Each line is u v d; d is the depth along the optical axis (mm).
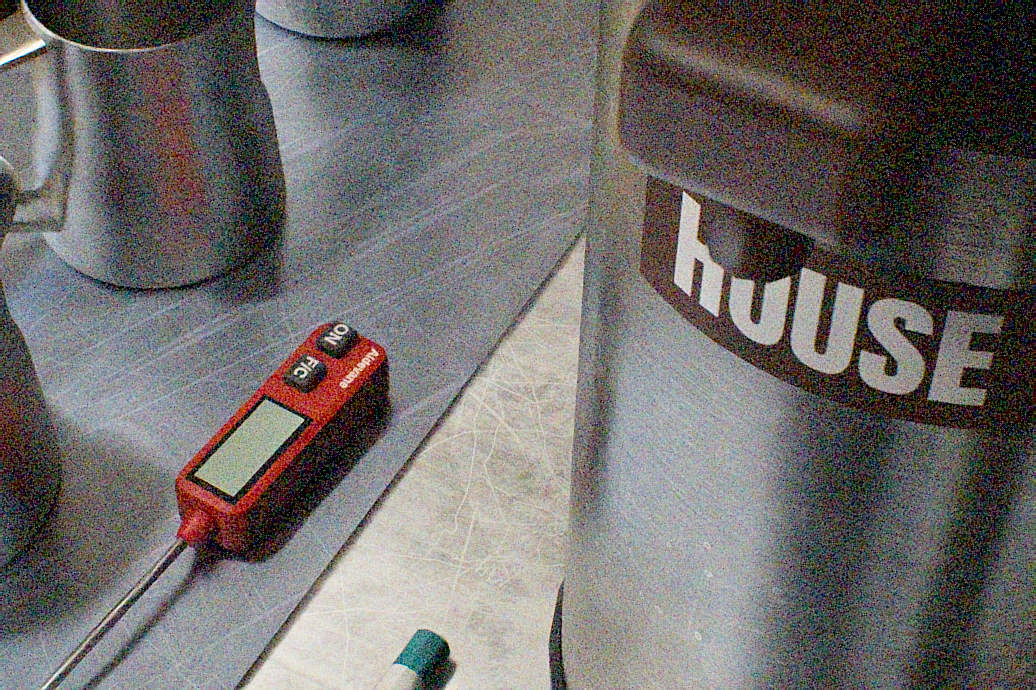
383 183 775
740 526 449
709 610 473
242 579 666
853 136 301
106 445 699
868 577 442
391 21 818
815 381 408
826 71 303
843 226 312
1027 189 363
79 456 696
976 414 403
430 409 709
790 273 335
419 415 708
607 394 470
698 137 314
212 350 725
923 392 401
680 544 467
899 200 312
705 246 406
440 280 745
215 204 724
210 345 726
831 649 461
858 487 424
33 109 798
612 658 520
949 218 371
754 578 457
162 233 723
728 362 420
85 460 695
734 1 312
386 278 746
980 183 364
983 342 389
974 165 362
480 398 660
